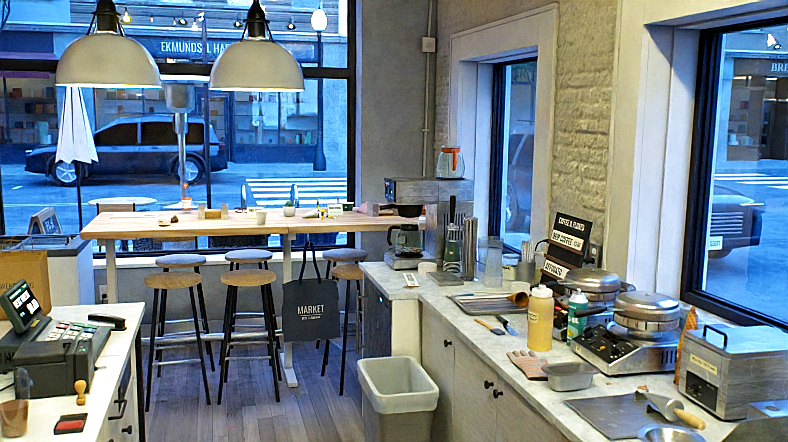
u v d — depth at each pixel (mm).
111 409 2199
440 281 3429
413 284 3432
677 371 2212
